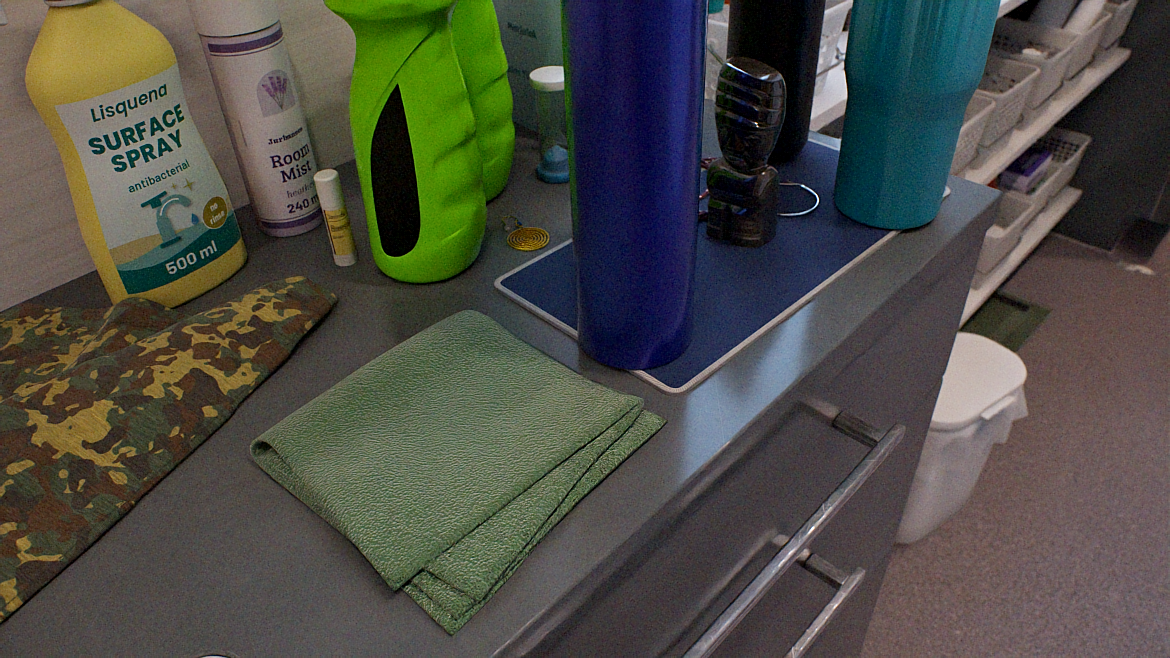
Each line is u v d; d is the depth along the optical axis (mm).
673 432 446
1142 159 1852
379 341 517
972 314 1798
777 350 496
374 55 472
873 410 623
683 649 528
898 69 517
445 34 477
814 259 566
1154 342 1735
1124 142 1862
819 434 551
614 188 413
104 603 373
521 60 714
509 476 410
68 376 461
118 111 478
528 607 365
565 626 384
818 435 551
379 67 474
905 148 550
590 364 493
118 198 499
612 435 431
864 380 576
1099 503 1409
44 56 451
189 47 584
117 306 533
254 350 494
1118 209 1938
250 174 589
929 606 1265
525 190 662
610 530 397
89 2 455
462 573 369
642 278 443
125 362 468
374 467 416
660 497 411
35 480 411
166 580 382
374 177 518
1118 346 1729
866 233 589
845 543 729
